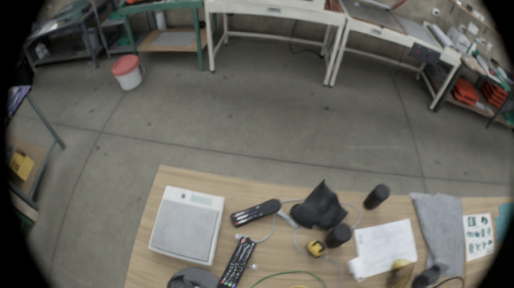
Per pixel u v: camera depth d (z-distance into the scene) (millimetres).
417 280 551
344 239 580
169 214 653
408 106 2279
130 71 2028
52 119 1920
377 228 697
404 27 1802
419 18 2082
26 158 1248
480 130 2194
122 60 2131
